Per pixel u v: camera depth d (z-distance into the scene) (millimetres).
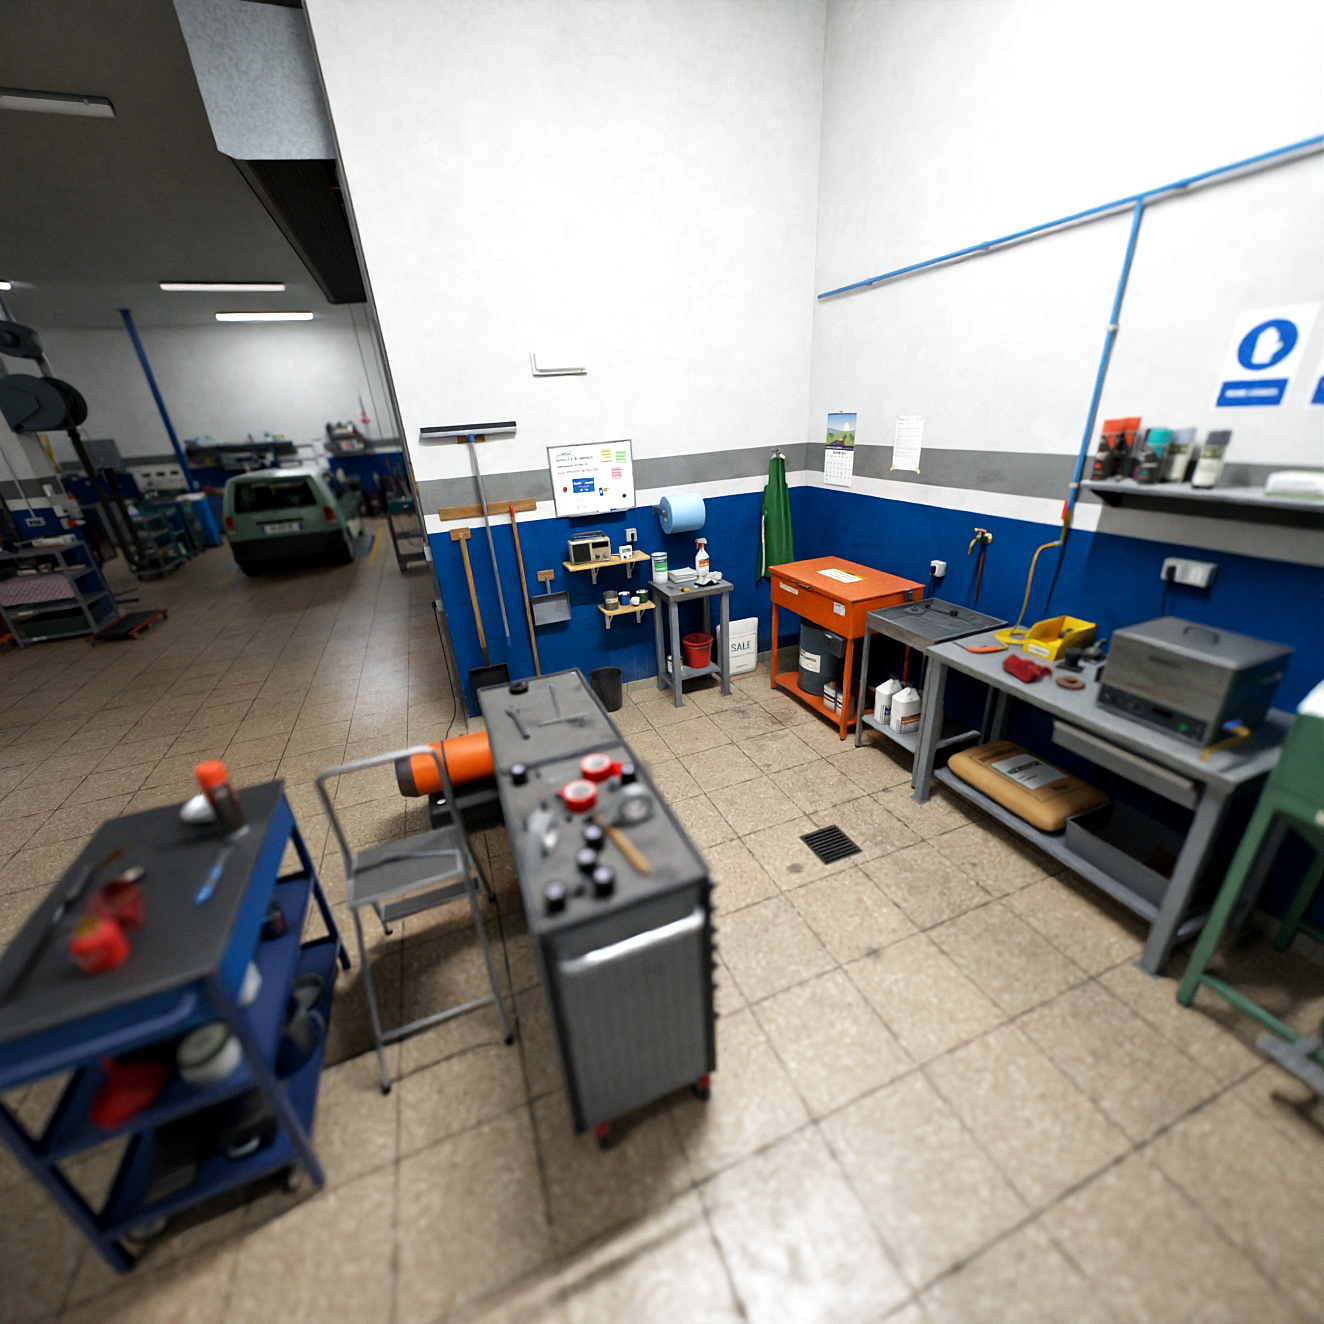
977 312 2855
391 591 7639
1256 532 2057
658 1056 1649
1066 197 2401
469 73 2899
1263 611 2082
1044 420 2657
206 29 2746
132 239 6614
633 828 1636
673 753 3667
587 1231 1573
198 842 1736
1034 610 2886
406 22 2758
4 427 6220
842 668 3910
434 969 2344
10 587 6207
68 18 3148
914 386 3291
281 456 13151
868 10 3099
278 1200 1684
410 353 3219
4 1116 1294
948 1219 1549
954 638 2869
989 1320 1383
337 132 2805
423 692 4734
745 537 4388
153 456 12364
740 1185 1641
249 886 1609
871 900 2515
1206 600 2229
